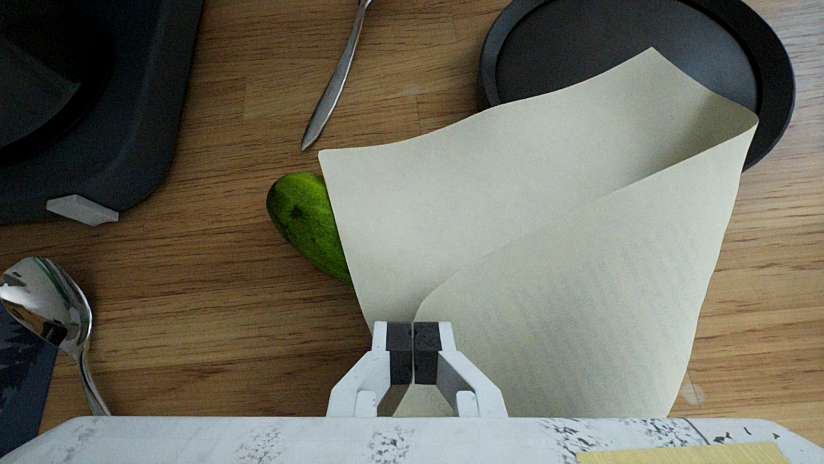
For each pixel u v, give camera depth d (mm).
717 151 130
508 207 176
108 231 235
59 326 213
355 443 82
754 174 197
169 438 84
